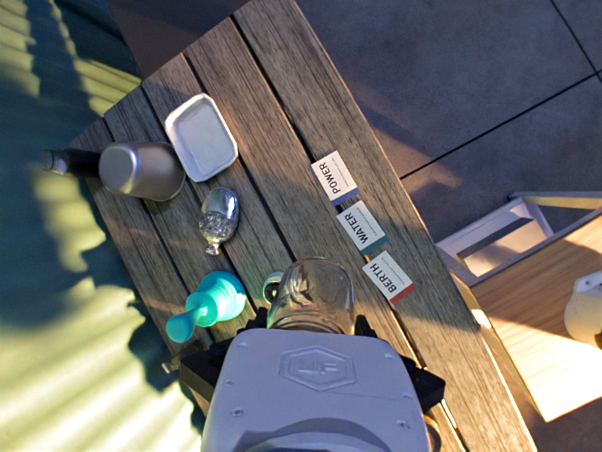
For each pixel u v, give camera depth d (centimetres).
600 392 61.8
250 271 64.3
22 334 46.6
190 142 65.3
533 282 64.4
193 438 66.3
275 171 61.5
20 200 58.3
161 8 82.3
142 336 69.6
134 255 70.9
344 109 57.6
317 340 18.4
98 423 51.2
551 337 64.0
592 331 55.2
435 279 55.8
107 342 59.7
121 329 64.5
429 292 56.3
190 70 64.5
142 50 84.6
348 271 59.5
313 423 11.7
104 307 63.6
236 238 64.5
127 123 69.0
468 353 55.3
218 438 11.0
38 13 86.4
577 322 59.5
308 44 58.2
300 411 12.3
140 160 54.9
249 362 15.8
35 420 42.6
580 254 61.6
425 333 56.9
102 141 71.0
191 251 67.2
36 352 48.4
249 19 60.6
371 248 58.1
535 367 65.2
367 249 58.3
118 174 55.3
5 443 37.4
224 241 65.2
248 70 61.4
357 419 12.0
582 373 62.7
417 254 56.3
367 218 57.9
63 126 76.7
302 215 60.9
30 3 86.5
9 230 54.0
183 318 50.2
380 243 57.6
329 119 58.3
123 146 54.7
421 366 58.3
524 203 107.6
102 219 76.1
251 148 62.4
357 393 13.7
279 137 60.9
